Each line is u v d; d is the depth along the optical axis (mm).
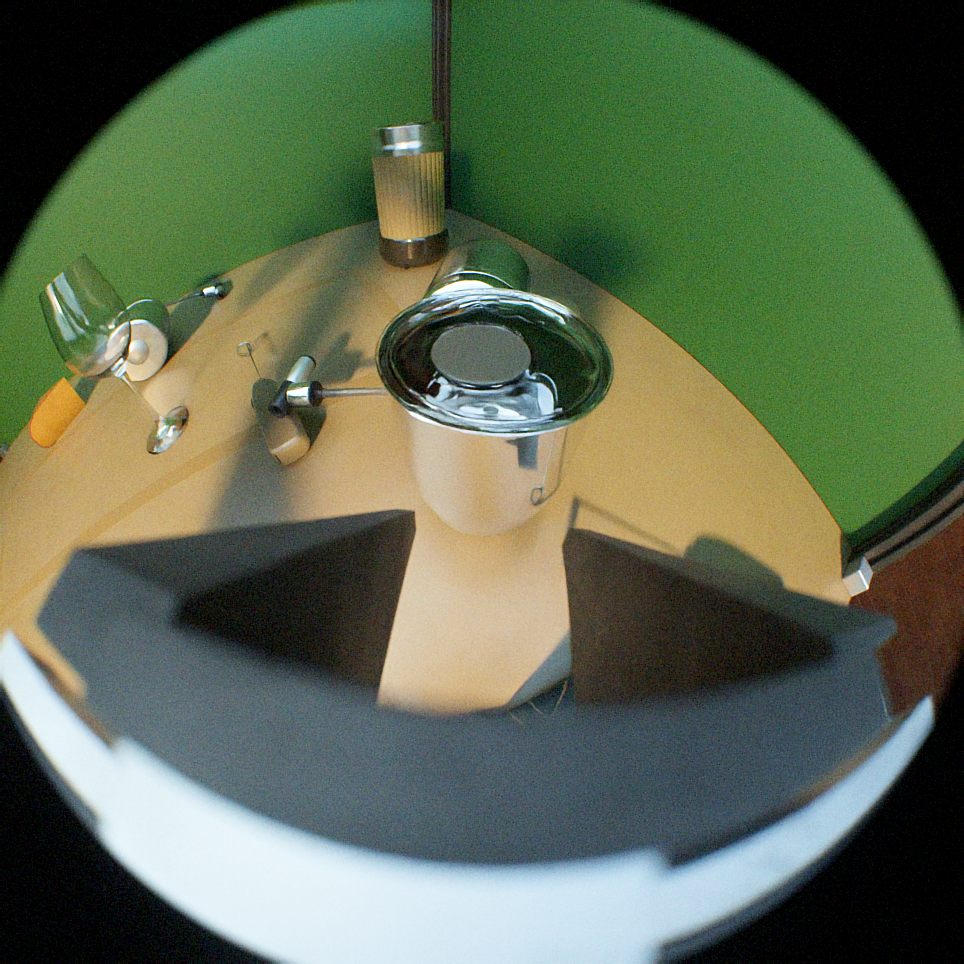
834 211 108
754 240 207
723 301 282
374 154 294
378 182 331
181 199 328
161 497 243
